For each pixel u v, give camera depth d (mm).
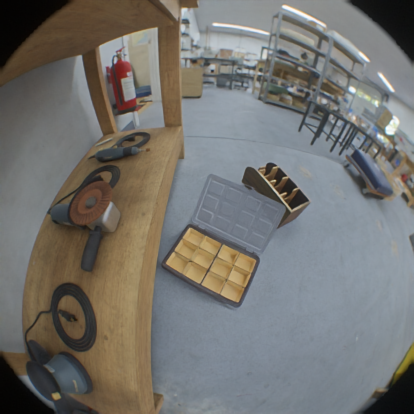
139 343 188
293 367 247
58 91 225
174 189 665
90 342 145
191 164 776
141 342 197
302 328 339
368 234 568
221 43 4077
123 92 589
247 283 414
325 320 340
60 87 223
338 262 480
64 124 349
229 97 1909
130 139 526
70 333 141
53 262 227
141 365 162
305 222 599
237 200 471
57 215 253
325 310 365
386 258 455
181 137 654
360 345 205
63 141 378
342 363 185
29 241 238
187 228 512
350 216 641
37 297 152
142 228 314
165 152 485
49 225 285
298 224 591
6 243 122
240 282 446
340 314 340
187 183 691
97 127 597
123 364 138
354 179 903
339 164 1003
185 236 505
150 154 478
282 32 747
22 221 210
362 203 727
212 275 445
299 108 1867
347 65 1934
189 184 687
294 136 1171
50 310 149
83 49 139
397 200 917
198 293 424
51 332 116
